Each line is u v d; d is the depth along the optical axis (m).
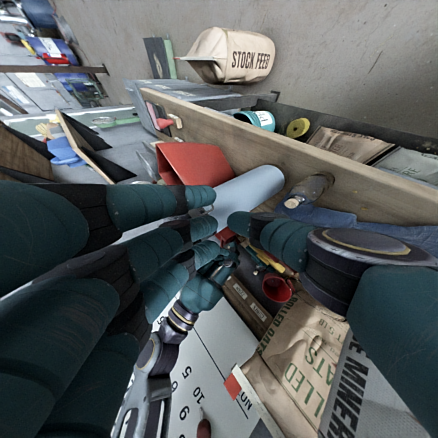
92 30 2.205
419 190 0.144
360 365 0.165
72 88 3.569
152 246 0.068
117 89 3.072
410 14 0.426
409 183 0.152
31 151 0.972
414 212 0.149
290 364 0.290
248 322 0.490
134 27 1.413
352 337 0.197
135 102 1.231
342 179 0.181
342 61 0.574
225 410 0.360
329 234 0.054
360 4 0.475
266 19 0.667
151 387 0.223
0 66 2.158
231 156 0.324
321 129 0.594
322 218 0.210
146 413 0.198
